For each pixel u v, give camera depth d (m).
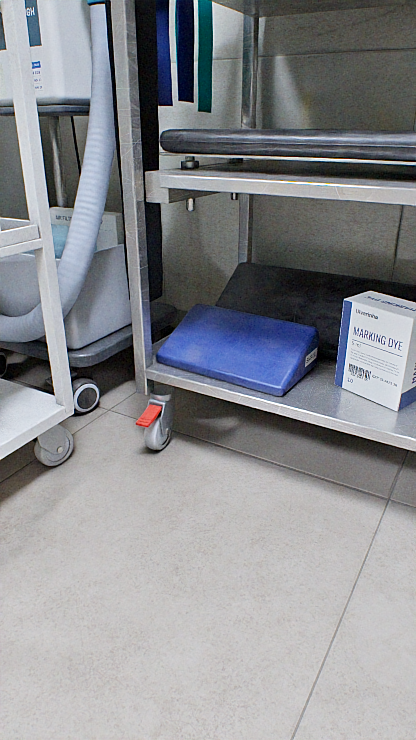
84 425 1.066
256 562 0.732
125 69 0.720
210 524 0.802
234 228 1.253
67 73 0.903
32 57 0.898
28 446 0.996
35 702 0.549
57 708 0.543
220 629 0.633
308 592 0.684
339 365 0.843
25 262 1.037
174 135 0.785
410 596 0.676
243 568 0.722
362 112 1.017
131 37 0.710
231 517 0.816
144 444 1.003
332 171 0.810
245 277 1.123
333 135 0.673
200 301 1.383
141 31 0.808
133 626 0.636
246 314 0.950
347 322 0.807
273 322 0.917
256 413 1.111
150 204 0.925
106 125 0.922
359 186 0.625
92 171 0.929
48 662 0.591
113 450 0.984
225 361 0.881
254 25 0.993
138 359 0.918
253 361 0.865
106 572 0.714
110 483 0.894
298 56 1.036
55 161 1.256
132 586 0.693
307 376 0.892
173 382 0.898
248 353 0.881
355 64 0.991
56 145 1.240
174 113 1.217
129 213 0.810
